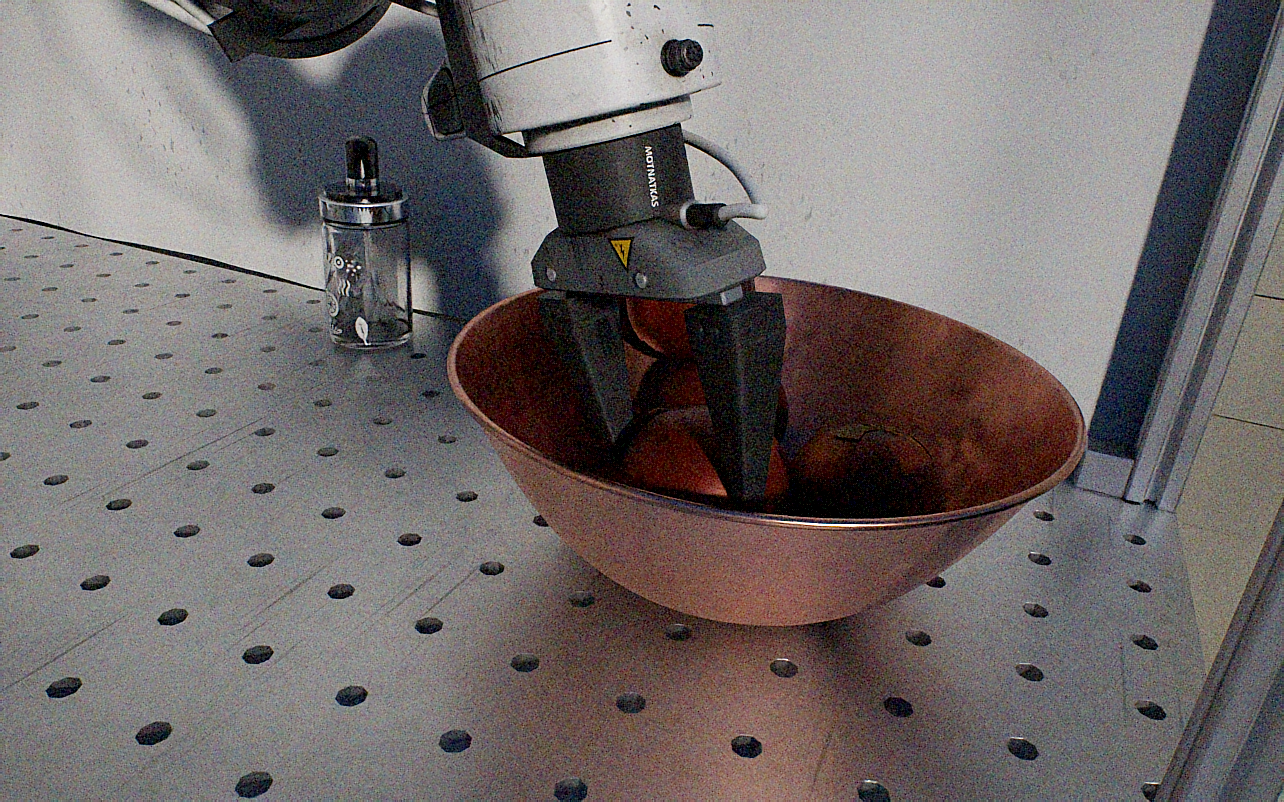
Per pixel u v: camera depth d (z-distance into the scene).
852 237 0.611
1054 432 0.416
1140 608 0.456
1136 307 0.547
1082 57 0.515
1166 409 0.531
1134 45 0.501
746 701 0.379
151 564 0.437
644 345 0.562
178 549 0.450
